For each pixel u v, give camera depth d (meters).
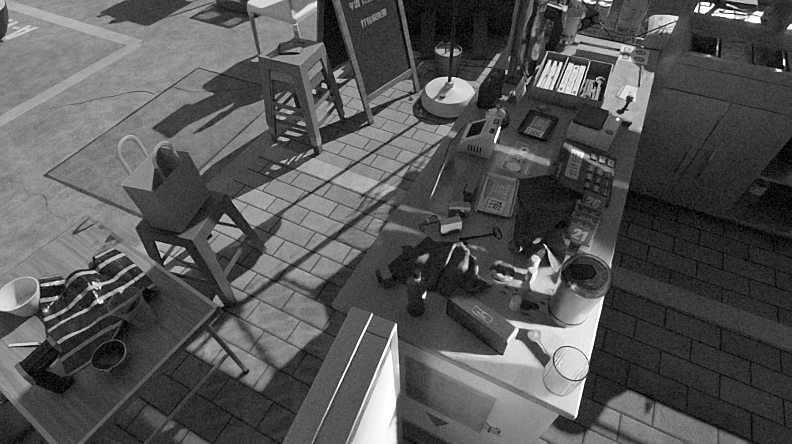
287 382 1.751
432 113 2.883
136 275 1.431
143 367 1.241
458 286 0.974
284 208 2.365
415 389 1.173
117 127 2.839
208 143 2.725
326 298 2.000
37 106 3.002
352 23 2.484
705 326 1.893
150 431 1.636
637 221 2.282
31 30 3.725
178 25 3.761
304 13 2.949
